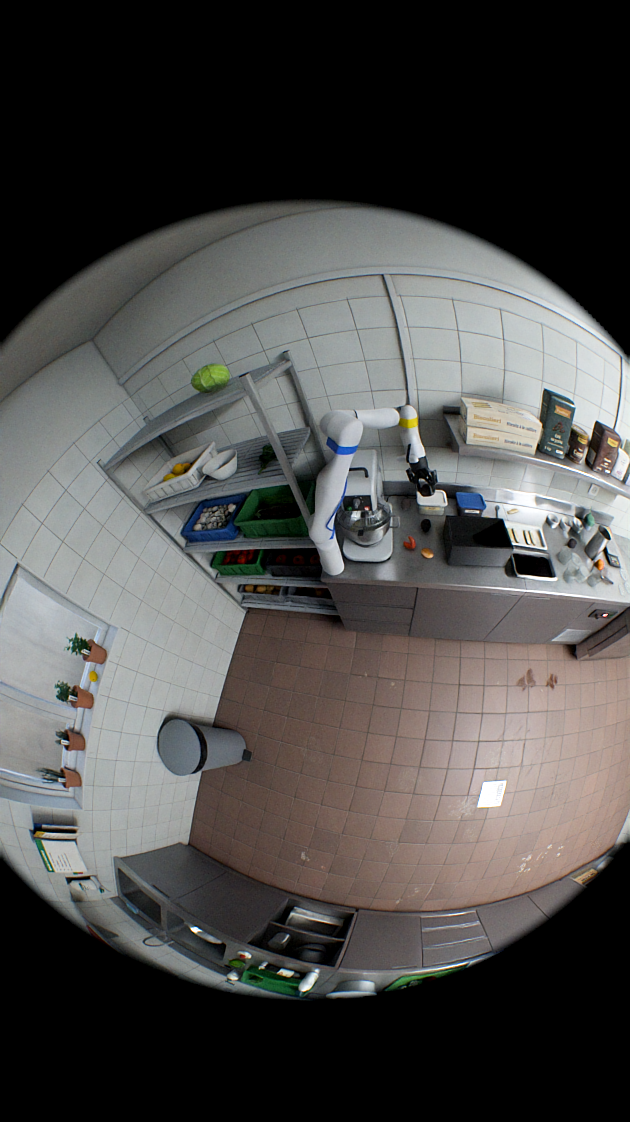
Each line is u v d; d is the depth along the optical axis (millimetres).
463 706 1454
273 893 921
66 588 822
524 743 1141
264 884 1068
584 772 721
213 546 1438
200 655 1799
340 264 271
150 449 1162
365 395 849
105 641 1130
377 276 300
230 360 752
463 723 1398
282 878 1099
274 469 930
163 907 429
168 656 1498
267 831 1361
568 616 923
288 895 962
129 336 507
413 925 452
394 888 862
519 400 567
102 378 652
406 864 972
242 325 581
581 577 753
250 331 612
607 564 691
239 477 996
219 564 1835
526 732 1173
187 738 1251
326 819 1332
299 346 677
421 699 1580
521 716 1246
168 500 1127
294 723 1760
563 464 503
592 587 704
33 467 515
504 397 597
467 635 1468
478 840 888
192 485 1058
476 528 1001
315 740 1657
